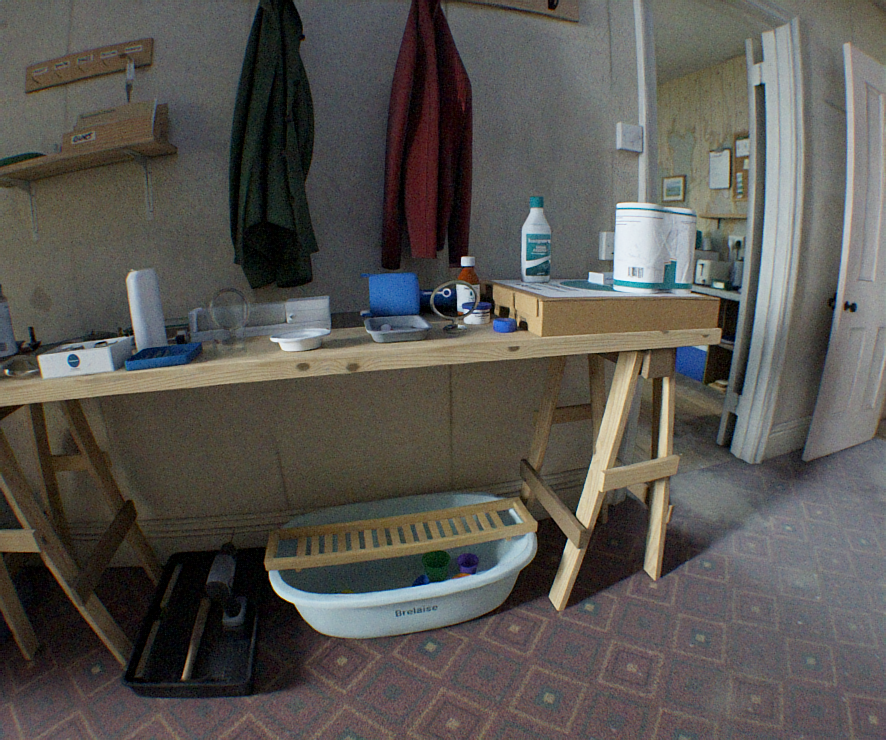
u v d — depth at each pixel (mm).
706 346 2929
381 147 1066
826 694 706
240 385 1157
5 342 757
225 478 1222
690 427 2277
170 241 991
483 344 792
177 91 874
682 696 812
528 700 858
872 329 1660
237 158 867
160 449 1141
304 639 1023
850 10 1271
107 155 792
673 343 908
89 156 760
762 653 877
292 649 986
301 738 746
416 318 908
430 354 772
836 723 626
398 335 782
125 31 772
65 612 949
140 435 1112
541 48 1074
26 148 782
